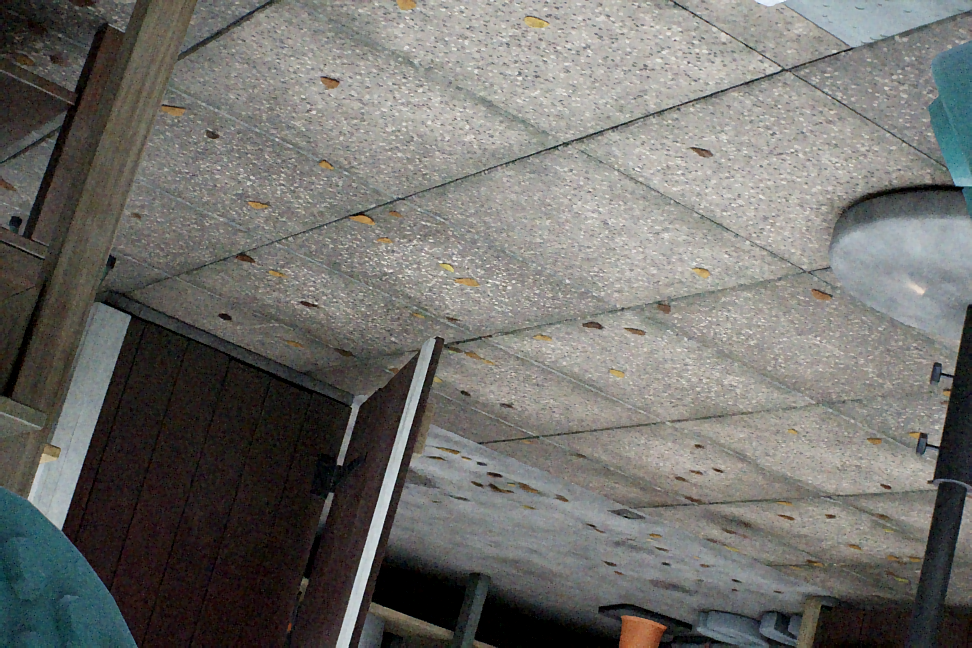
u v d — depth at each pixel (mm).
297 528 4529
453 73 2697
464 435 4749
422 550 6464
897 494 4185
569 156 2871
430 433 4803
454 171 3060
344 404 4648
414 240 3436
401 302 3821
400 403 4005
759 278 3144
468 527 5851
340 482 4484
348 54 2732
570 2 2393
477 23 2523
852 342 3319
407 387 3984
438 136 2937
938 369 2724
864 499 4301
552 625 7281
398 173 3136
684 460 4403
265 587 4468
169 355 4401
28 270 2745
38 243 2758
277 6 2639
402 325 3973
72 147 2801
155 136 3279
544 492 5096
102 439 4290
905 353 3297
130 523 4312
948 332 2945
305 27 2682
